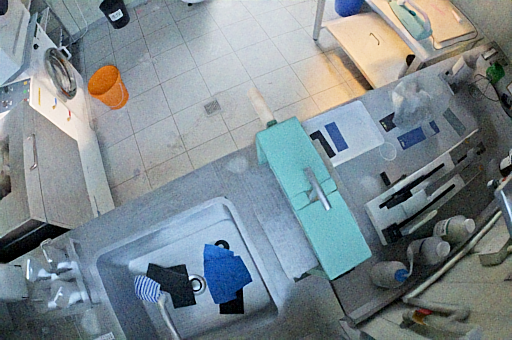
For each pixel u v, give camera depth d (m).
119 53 2.166
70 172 1.288
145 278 0.979
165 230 0.879
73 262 0.746
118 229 0.848
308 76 1.962
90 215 1.325
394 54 1.804
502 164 0.797
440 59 1.620
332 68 1.975
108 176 1.821
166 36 2.177
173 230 0.916
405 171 0.850
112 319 0.755
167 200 0.869
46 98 1.249
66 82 1.767
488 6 0.954
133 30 2.245
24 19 1.184
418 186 0.757
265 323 0.748
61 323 0.746
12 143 0.933
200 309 0.961
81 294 0.713
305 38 2.077
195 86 1.989
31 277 0.671
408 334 0.454
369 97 0.939
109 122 1.953
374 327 0.601
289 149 0.543
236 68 2.016
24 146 0.931
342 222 0.495
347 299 0.744
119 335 0.738
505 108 0.900
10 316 0.744
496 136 0.863
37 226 0.901
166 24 2.227
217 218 1.015
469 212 0.785
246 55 2.049
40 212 0.901
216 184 0.876
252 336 0.729
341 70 1.967
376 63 1.782
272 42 2.078
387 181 0.714
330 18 2.144
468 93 0.930
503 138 0.857
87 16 2.161
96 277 0.798
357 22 1.912
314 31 1.976
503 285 0.339
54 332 0.693
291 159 0.537
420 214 0.760
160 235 0.904
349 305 0.738
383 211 0.773
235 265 0.989
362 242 0.481
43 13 1.707
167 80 2.025
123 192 1.779
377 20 1.919
